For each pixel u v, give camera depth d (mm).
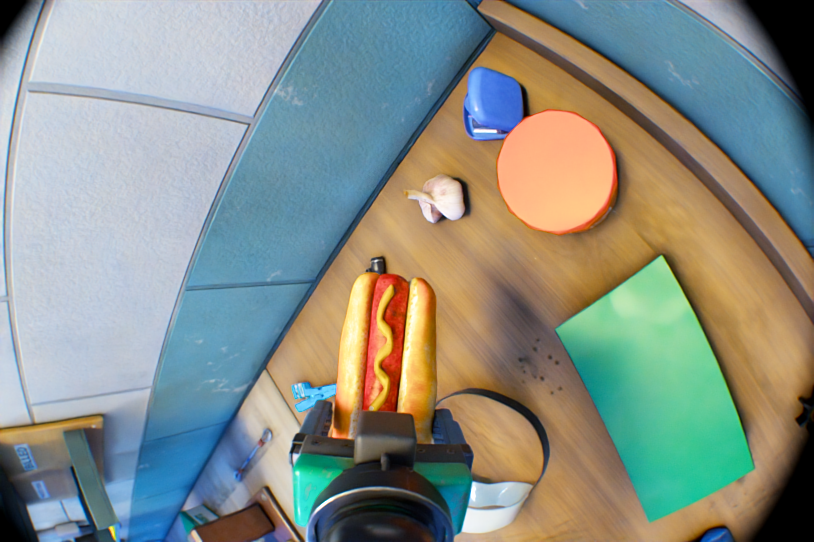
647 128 317
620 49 264
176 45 242
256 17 266
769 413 248
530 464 424
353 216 563
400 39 371
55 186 248
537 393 421
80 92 212
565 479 395
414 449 159
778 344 248
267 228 473
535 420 411
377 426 167
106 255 338
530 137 338
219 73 287
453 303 485
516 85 388
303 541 696
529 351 427
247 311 572
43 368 360
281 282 574
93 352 411
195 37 247
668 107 270
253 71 306
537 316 421
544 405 416
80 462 431
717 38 128
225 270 478
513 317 439
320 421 222
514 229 434
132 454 662
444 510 131
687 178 311
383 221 545
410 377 239
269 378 723
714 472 236
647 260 344
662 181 329
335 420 252
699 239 308
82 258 317
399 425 169
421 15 358
